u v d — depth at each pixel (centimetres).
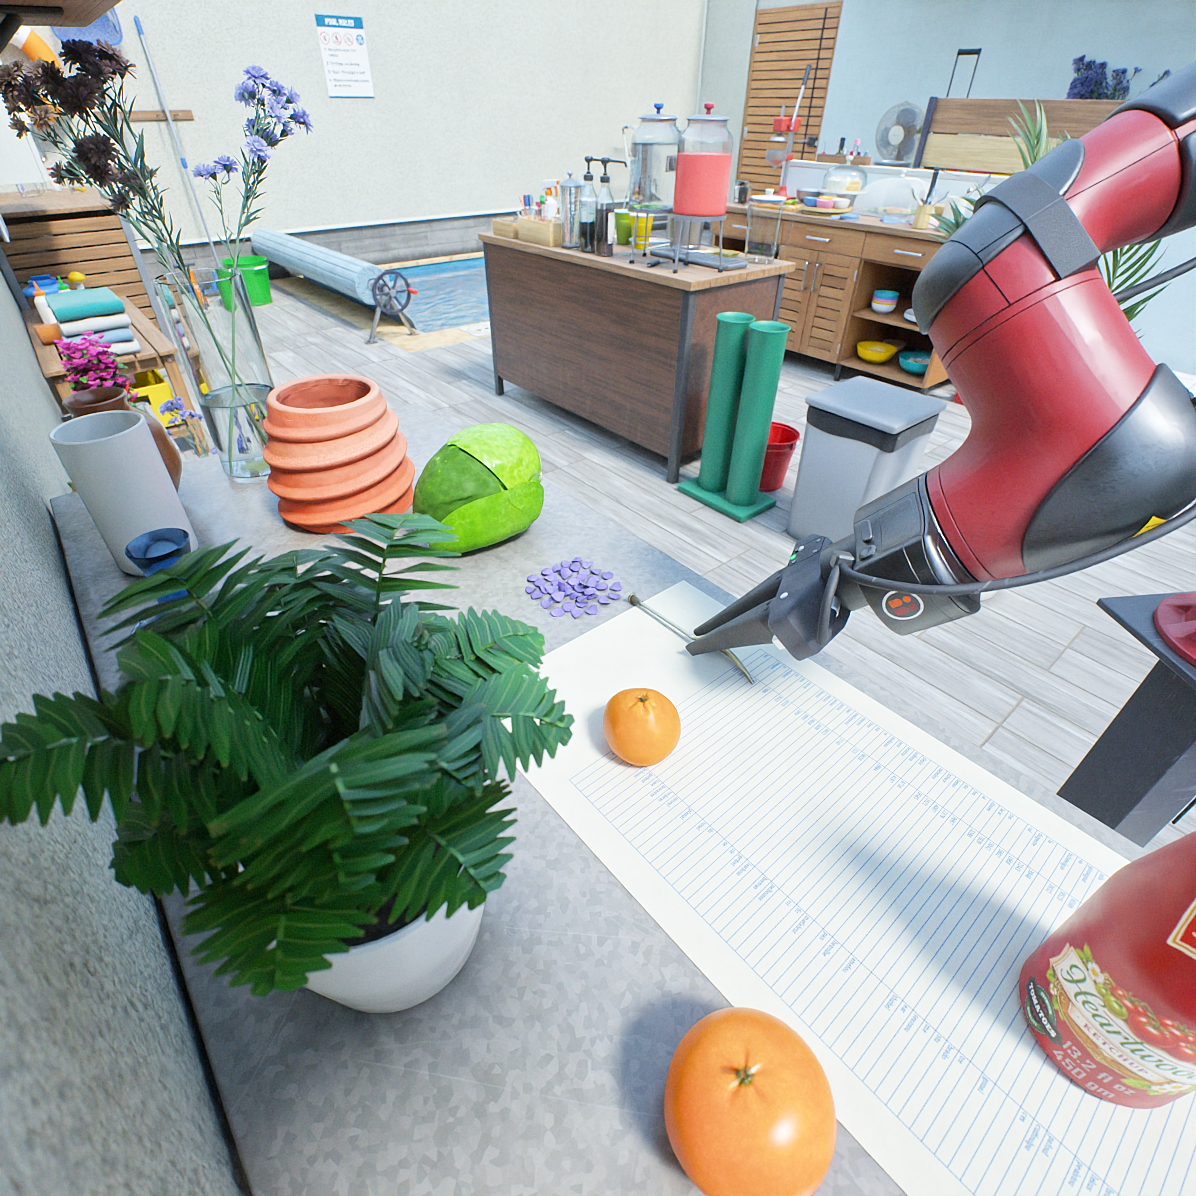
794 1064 26.6
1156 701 85.8
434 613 32.0
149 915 36.8
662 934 37.2
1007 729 153.1
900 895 39.0
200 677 22.4
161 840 22.0
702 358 227.9
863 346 346.6
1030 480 33.7
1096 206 31.8
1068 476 32.3
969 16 522.1
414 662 23.6
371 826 17.7
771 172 713.8
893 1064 31.9
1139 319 282.8
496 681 26.3
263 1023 33.2
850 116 625.3
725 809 43.8
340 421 65.6
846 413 185.0
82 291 240.1
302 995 34.3
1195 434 30.1
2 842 23.1
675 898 38.8
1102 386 31.2
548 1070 31.7
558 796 44.6
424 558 68.1
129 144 439.3
